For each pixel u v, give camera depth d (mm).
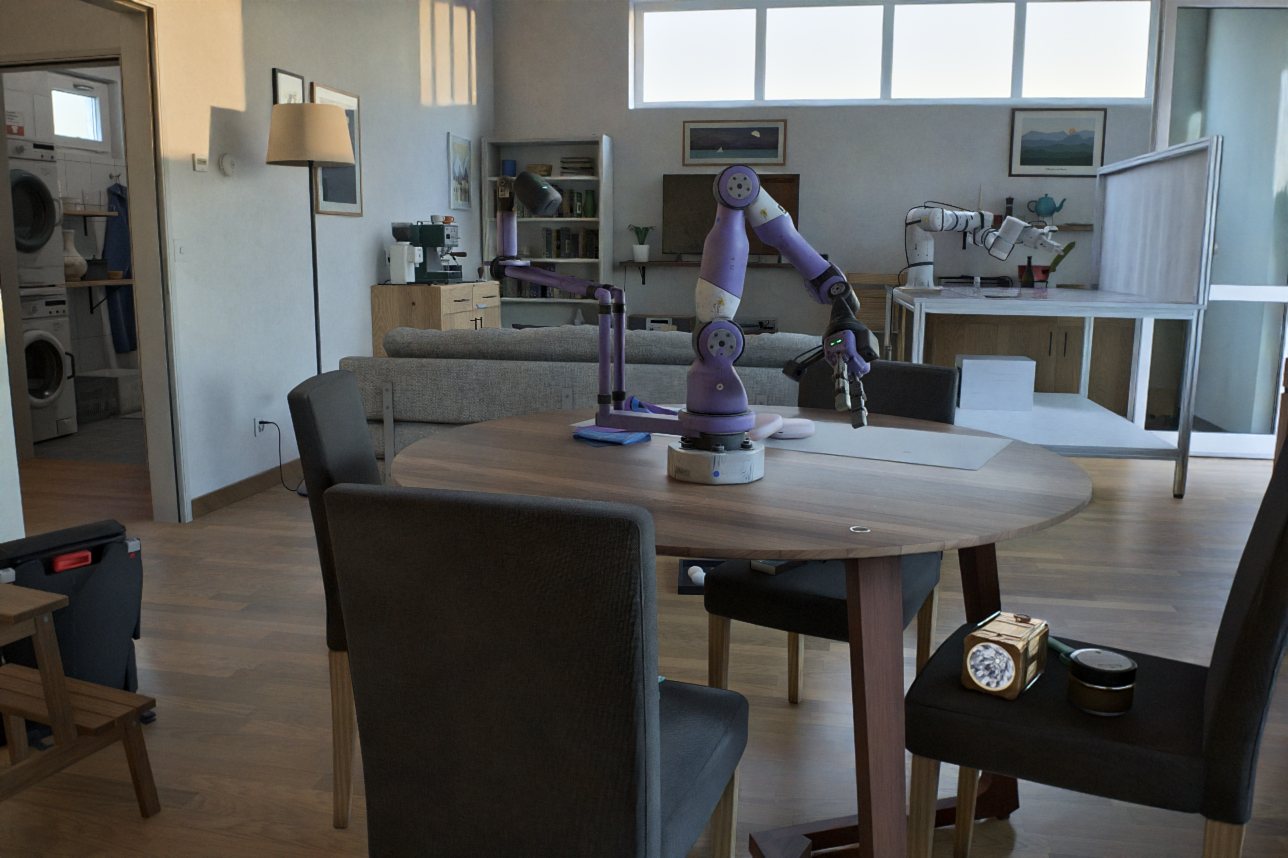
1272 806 2039
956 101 7119
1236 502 4610
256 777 2150
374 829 1202
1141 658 1637
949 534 1275
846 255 7278
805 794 2108
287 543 3877
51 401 5816
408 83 6099
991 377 5720
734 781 1511
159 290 3974
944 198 7080
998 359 5747
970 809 1844
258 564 3615
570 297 7501
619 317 1631
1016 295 5134
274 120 4298
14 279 5217
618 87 7382
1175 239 4967
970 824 1849
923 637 2315
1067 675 1570
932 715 1481
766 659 2814
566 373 3856
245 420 4569
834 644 2924
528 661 1069
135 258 3970
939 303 4700
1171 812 2025
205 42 4136
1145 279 5394
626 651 1038
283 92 4714
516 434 1943
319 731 2365
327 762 2221
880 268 7248
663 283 7569
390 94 5867
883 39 7145
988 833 1960
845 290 1499
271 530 4053
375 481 2126
